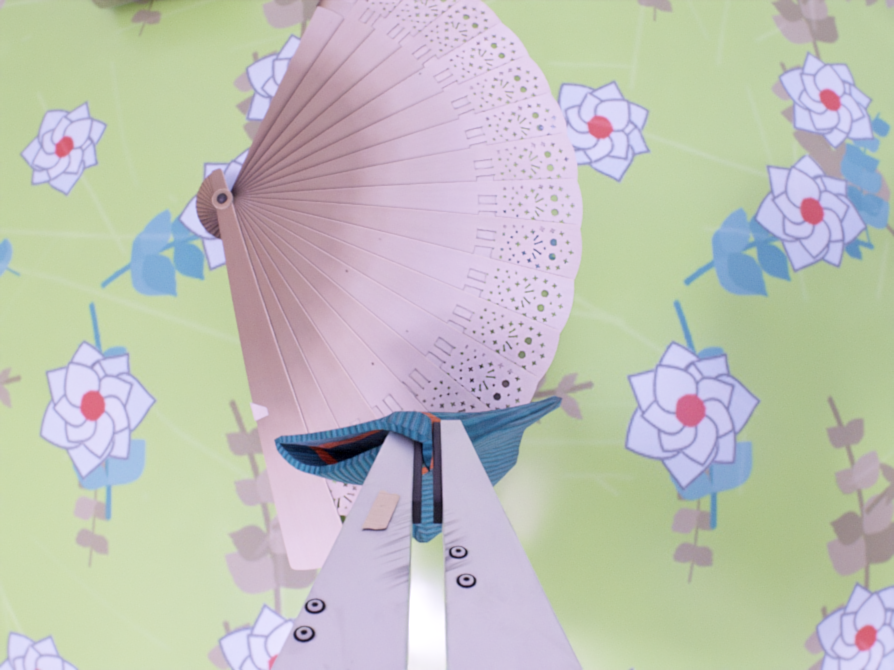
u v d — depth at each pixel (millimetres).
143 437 360
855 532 345
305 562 337
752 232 375
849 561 342
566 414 360
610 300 369
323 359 354
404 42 393
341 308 360
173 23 404
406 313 362
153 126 391
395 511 130
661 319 367
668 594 343
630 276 371
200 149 388
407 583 111
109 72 399
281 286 358
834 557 343
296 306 357
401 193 374
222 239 358
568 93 390
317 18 395
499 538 123
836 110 388
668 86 391
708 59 394
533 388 359
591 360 364
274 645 341
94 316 372
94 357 368
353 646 96
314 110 385
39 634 341
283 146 381
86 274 376
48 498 355
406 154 379
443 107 385
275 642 341
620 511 351
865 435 354
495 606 106
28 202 385
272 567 348
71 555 349
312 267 362
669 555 346
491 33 394
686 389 361
